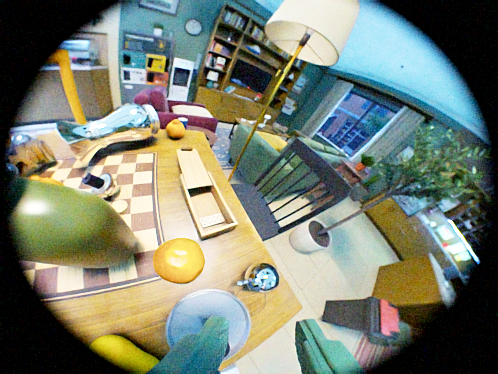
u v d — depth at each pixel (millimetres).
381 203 1918
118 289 102
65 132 118
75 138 136
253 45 1551
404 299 519
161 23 791
